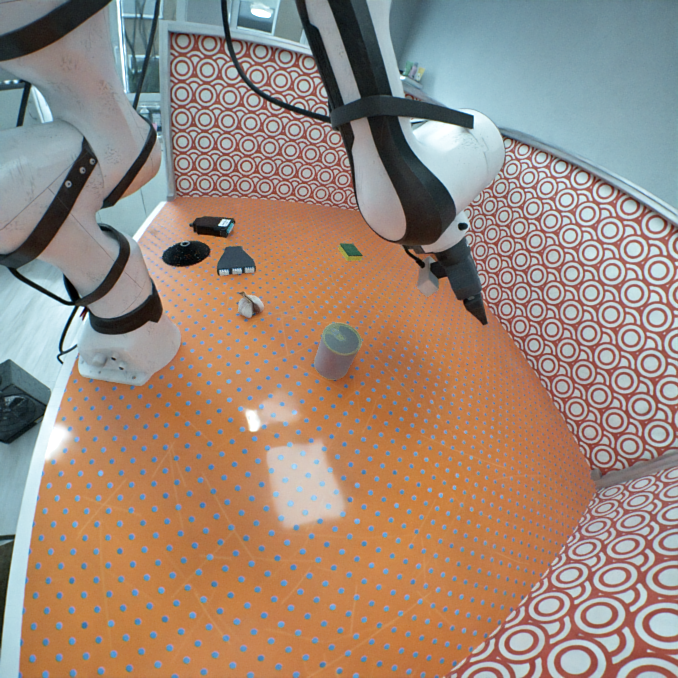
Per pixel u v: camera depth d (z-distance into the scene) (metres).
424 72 1.136
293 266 0.667
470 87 0.886
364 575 0.250
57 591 0.101
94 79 0.085
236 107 0.607
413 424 0.449
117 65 0.749
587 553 0.253
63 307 0.953
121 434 0.265
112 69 0.094
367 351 0.540
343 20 0.074
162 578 0.171
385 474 0.368
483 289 0.907
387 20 0.077
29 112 0.495
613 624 0.106
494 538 0.320
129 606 0.132
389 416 0.447
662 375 0.334
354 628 0.194
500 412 0.536
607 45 0.306
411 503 0.343
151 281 0.308
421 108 0.120
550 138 0.638
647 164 0.368
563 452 0.503
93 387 0.285
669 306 0.317
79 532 0.157
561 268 0.595
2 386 0.408
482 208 0.852
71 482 0.189
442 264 0.337
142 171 0.195
